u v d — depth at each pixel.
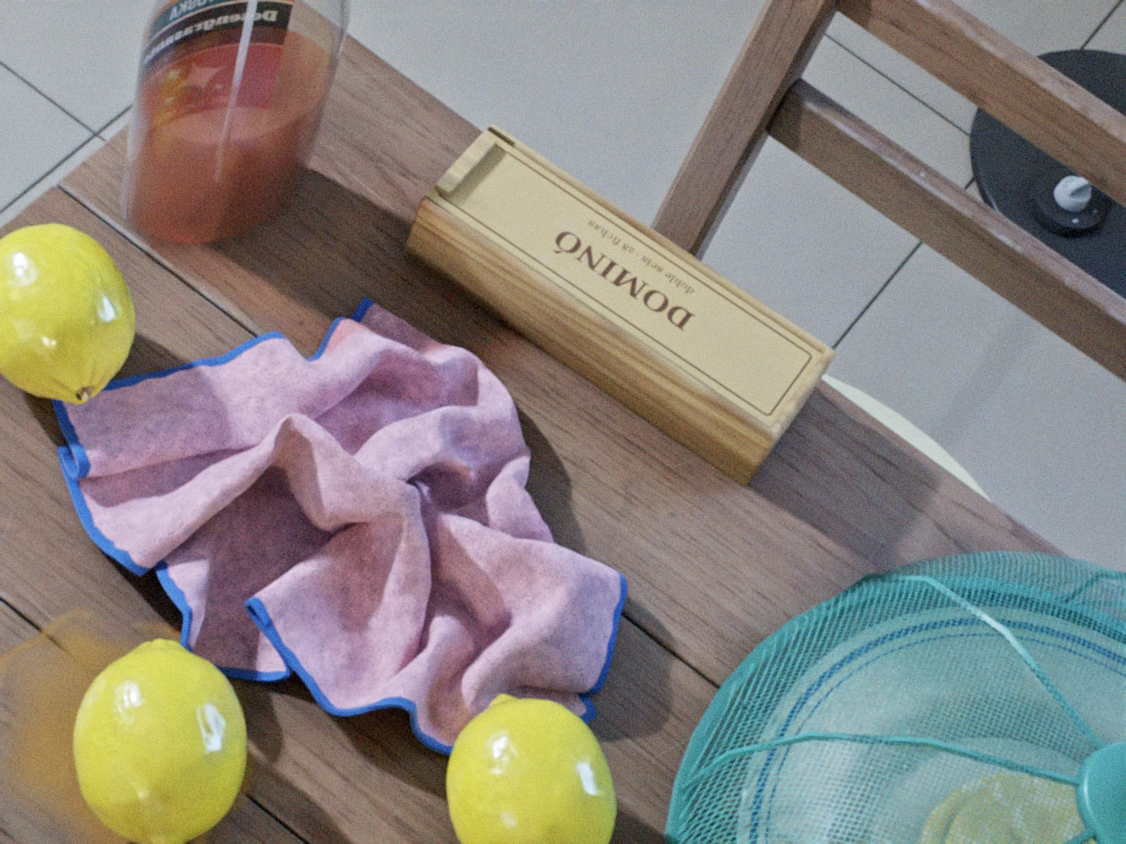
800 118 1.345
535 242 1.044
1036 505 2.039
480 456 1.011
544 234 1.047
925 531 1.062
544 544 0.965
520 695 0.964
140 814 0.852
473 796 0.885
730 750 0.919
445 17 2.176
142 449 0.970
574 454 1.037
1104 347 1.325
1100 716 1.009
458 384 1.028
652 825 0.950
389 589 0.959
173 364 1.011
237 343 1.025
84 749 0.862
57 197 1.043
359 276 1.061
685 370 1.026
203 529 0.951
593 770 0.891
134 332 0.976
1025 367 2.120
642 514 1.029
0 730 0.904
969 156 2.244
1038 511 2.036
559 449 1.037
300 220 1.069
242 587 0.959
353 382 0.998
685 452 1.052
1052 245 2.183
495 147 1.068
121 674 0.867
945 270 2.159
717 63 2.229
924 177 1.326
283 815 0.913
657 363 1.024
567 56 2.187
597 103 2.165
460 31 2.171
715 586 1.018
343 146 1.098
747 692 0.994
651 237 1.061
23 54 2.033
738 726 0.984
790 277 2.109
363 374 1.000
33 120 1.997
